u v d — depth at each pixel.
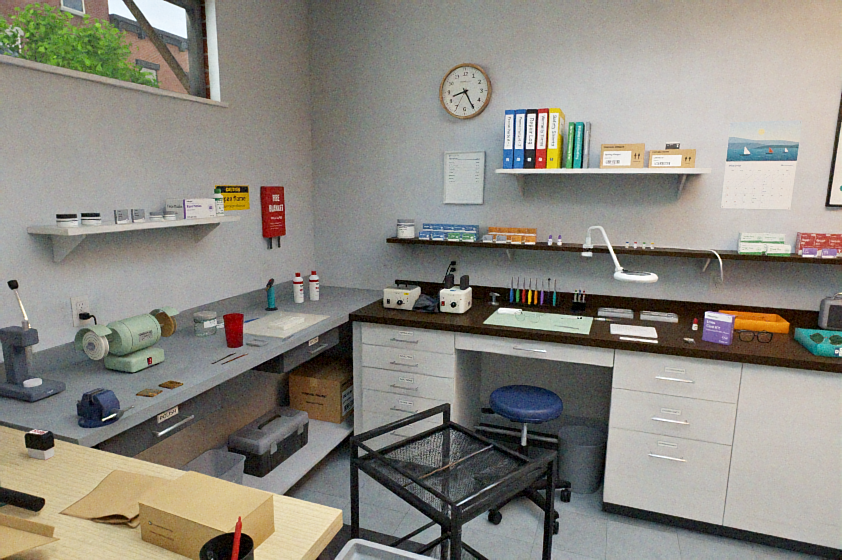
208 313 2.367
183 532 0.956
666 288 2.837
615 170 2.561
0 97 1.714
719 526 2.422
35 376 1.857
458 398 2.798
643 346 2.309
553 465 1.319
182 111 2.422
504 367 3.200
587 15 2.754
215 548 0.873
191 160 2.494
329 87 3.333
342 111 3.329
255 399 3.083
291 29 3.155
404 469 1.364
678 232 2.772
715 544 2.370
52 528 0.956
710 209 2.702
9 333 1.653
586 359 2.431
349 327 3.572
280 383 3.310
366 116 3.278
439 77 3.078
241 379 2.952
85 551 0.977
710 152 2.661
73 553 0.971
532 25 2.855
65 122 1.919
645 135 2.751
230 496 1.015
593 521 2.526
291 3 3.137
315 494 2.727
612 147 2.595
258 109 2.924
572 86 2.835
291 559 0.961
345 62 3.268
